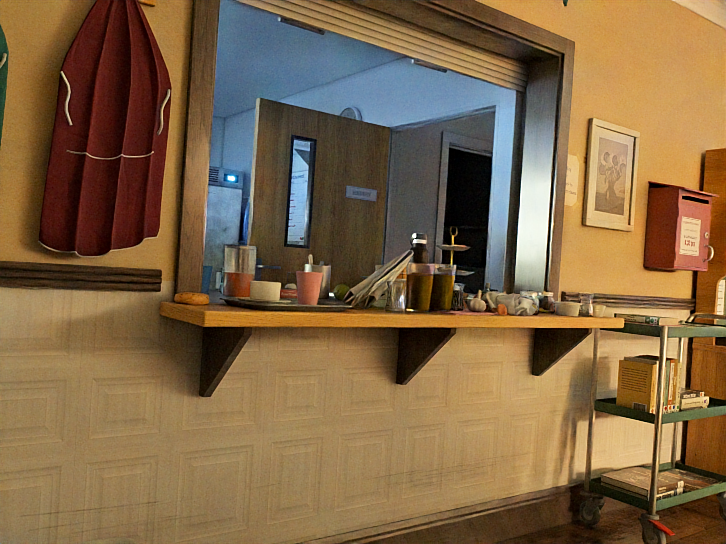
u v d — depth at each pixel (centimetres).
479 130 536.7
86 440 169.9
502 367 260.9
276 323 166.7
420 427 236.9
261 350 198.3
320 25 230.9
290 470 206.0
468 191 715.0
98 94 163.4
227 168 685.0
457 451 248.3
